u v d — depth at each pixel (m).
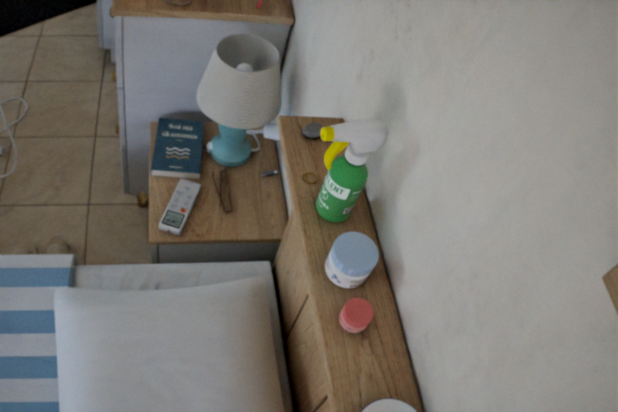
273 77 1.185
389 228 0.789
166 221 1.254
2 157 1.852
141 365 0.930
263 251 1.381
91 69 2.215
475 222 0.571
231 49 1.255
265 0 1.307
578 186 0.418
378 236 0.829
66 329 0.967
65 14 2.399
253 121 1.229
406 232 0.735
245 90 1.166
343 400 0.659
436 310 0.655
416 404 0.677
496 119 0.529
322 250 0.784
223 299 1.065
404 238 0.742
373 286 0.768
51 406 0.952
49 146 1.930
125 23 1.215
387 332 0.730
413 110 0.708
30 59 2.174
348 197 0.765
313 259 0.772
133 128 1.517
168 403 0.904
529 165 0.481
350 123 0.676
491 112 0.537
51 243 1.681
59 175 1.867
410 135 0.718
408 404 0.648
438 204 0.649
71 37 2.310
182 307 1.026
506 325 0.516
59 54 2.228
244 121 1.221
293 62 1.320
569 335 0.427
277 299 1.264
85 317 0.971
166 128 1.420
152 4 1.202
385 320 0.740
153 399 0.900
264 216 1.353
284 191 1.422
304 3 1.217
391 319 0.743
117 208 1.846
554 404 0.441
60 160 1.906
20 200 1.769
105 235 1.774
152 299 1.035
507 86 0.508
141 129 1.526
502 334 0.522
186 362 0.953
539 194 0.468
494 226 0.537
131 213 1.848
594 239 0.401
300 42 1.254
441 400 0.638
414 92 0.703
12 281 1.074
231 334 1.007
